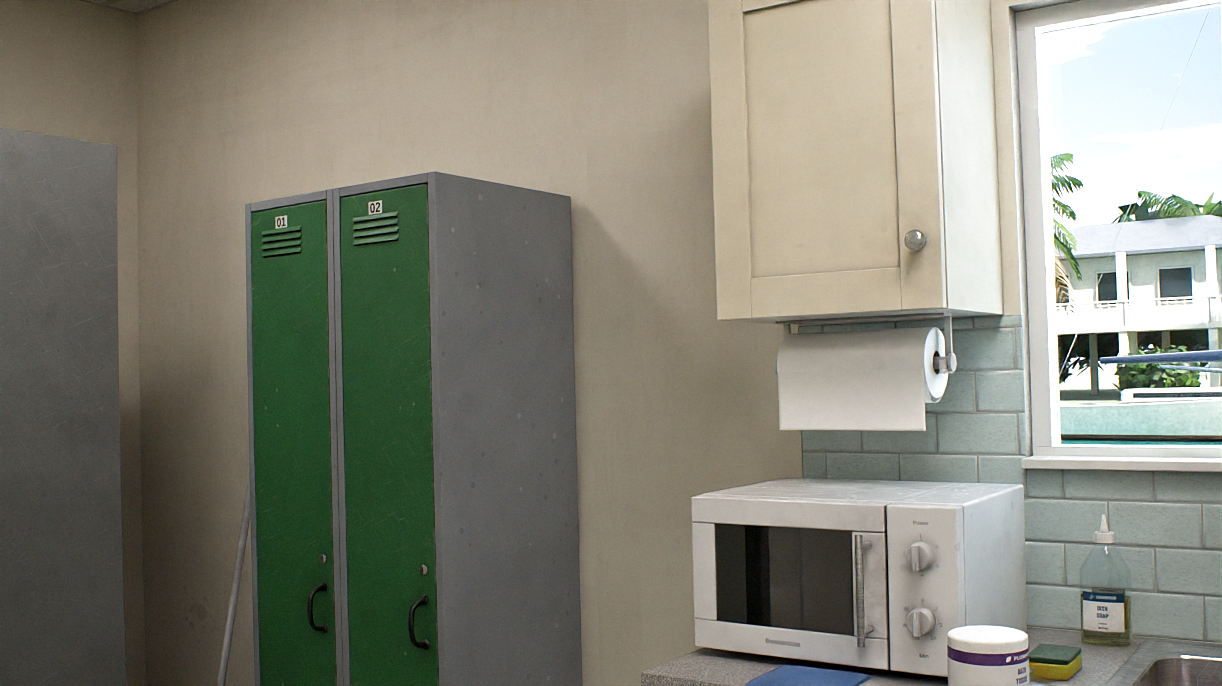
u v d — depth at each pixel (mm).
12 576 2619
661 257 2543
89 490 2787
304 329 2510
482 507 2371
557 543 2569
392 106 3026
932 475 2189
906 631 1739
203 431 3479
